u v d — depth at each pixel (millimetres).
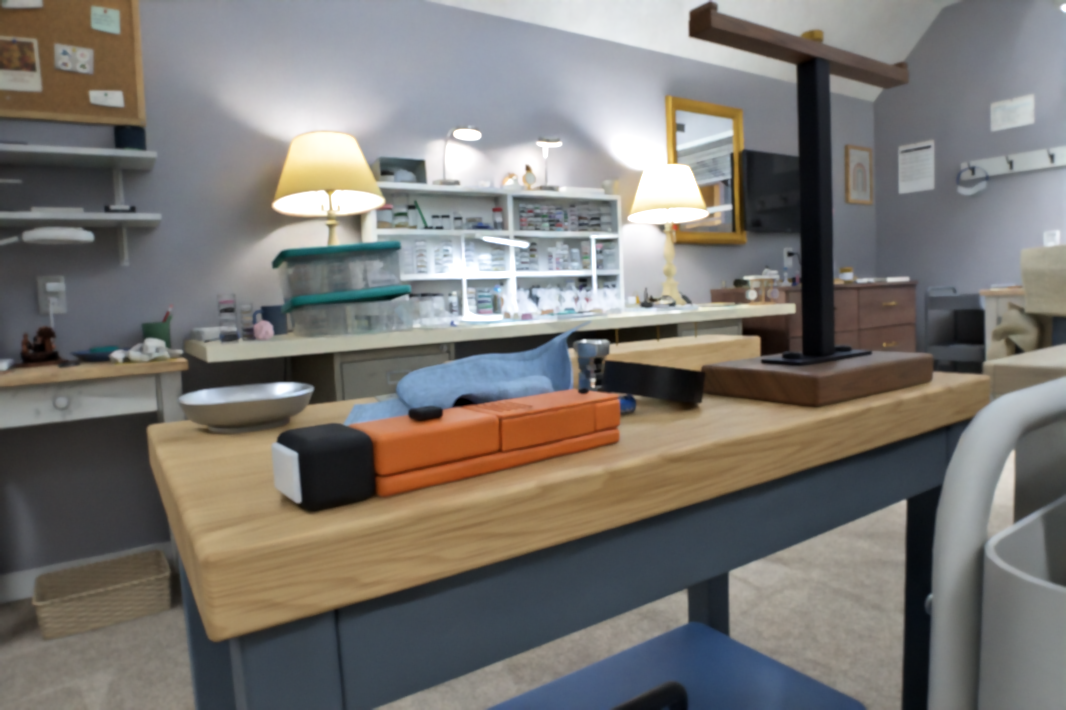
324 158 2051
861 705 501
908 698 501
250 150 2224
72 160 1866
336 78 2371
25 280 1899
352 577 219
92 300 1994
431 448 256
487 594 262
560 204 2906
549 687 548
